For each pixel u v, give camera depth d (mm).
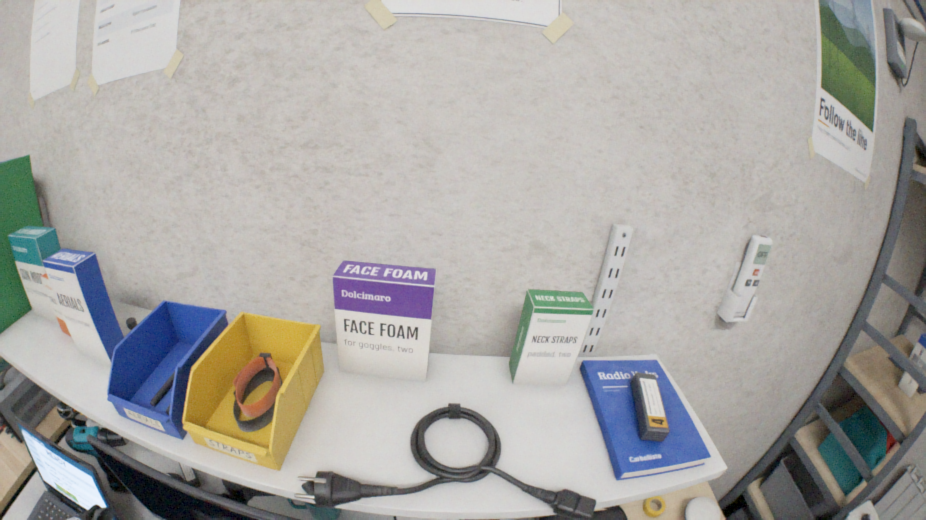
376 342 402
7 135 410
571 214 412
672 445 277
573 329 377
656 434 284
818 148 313
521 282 453
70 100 383
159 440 276
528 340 388
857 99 246
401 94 374
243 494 368
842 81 247
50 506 343
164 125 400
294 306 494
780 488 545
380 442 329
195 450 279
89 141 412
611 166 384
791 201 360
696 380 513
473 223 427
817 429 528
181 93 382
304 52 360
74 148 418
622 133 367
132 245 481
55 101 383
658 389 340
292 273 473
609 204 403
